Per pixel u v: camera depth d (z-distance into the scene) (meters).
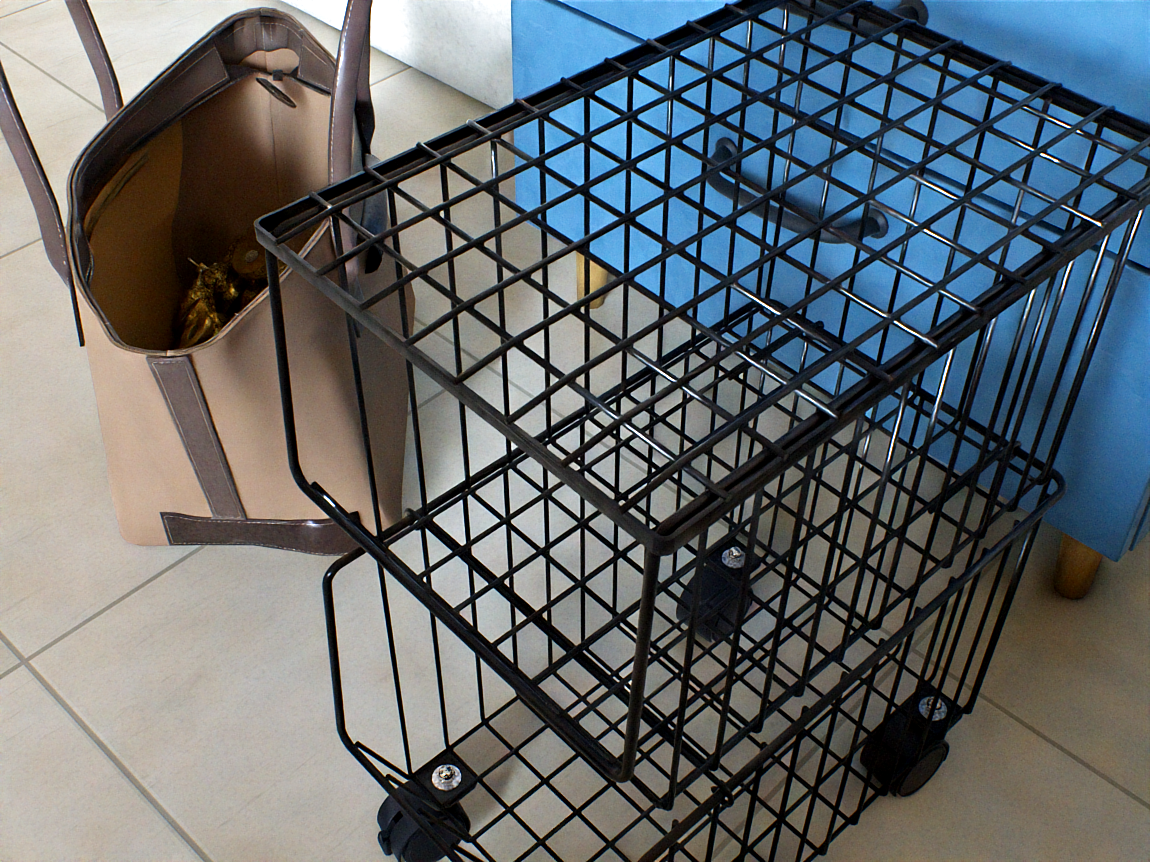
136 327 1.141
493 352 0.500
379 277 1.087
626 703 0.640
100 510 1.084
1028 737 0.940
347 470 1.006
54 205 0.929
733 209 0.789
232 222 1.248
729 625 0.989
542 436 0.777
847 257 0.955
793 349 1.039
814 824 0.888
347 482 1.011
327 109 1.195
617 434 0.825
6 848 0.868
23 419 1.159
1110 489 0.892
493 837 0.879
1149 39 0.730
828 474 1.124
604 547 1.062
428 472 1.119
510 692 0.961
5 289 1.290
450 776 0.839
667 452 0.466
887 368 0.505
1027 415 0.911
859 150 0.611
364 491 1.023
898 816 0.894
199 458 0.947
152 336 1.172
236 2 1.727
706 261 1.060
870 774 0.788
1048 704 0.960
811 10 0.709
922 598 1.029
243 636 0.994
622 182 1.084
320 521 1.018
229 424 0.922
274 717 0.943
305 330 0.942
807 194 0.953
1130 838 0.884
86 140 1.484
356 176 0.591
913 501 0.611
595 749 0.541
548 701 0.600
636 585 1.034
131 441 0.968
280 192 1.255
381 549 0.657
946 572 1.048
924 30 0.699
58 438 1.143
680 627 0.935
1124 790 0.910
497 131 0.611
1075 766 0.923
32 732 0.932
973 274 0.886
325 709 0.949
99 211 1.060
